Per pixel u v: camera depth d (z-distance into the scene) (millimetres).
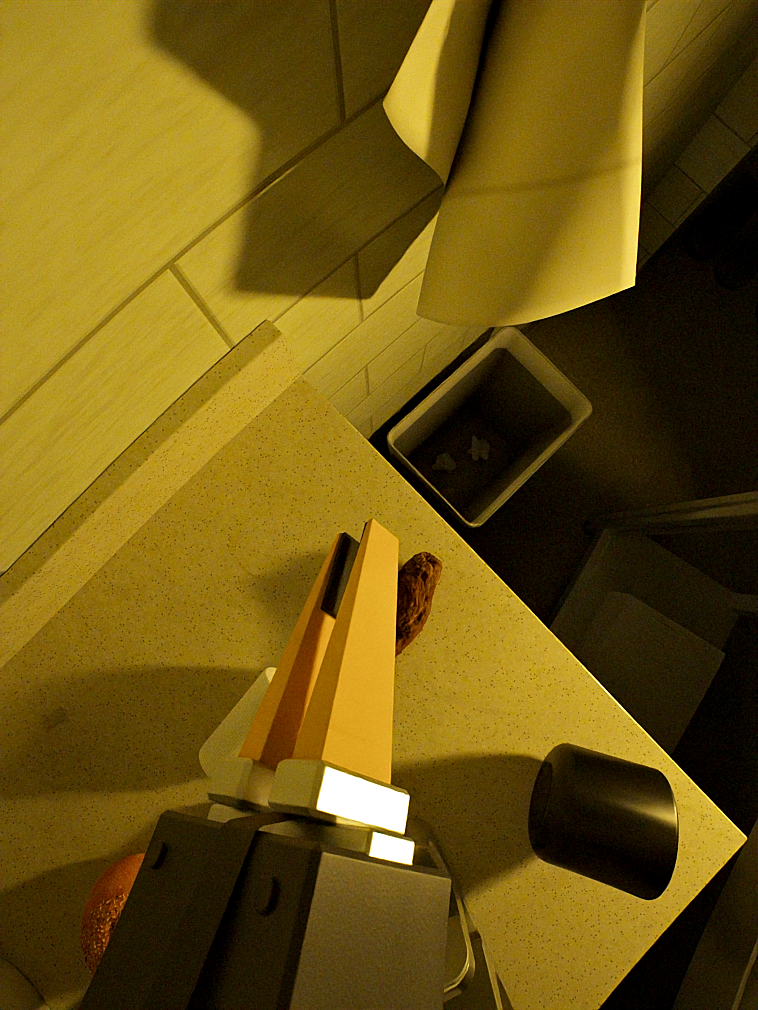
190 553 334
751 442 1202
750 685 1145
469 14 132
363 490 338
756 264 1188
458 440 1192
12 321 150
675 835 241
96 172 134
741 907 348
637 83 126
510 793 320
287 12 138
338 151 203
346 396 524
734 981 332
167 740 322
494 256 188
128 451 269
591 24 121
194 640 328
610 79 128
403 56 184
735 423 1206
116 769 319
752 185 1271
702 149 788
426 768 322
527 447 1099
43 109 114
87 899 293
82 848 314
